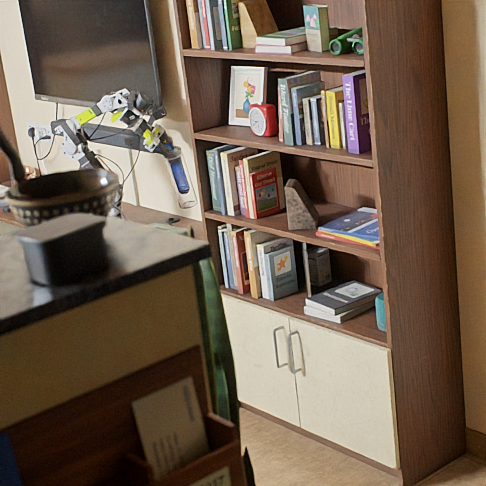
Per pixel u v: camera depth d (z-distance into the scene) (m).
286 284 3.552
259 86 3.487
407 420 3.189
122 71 4.141
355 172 3.427
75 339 1.252
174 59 4.025
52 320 1.228
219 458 1.338
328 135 3.115
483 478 3.253
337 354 3.259
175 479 1.298
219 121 3.604
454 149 3.091
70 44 4.383
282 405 3.562
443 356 3.245
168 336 1.338
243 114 3.548
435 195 3.094
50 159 5.014
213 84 3.561
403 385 3.150
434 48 2.984
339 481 3.334
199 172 3.588
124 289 1.260
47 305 1.197
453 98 3.040
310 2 3.363
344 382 3.272
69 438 1.261
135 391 1.310
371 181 3.383
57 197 1.469
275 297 3.531
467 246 3.160
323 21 3.047
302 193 3.327
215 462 1.335
